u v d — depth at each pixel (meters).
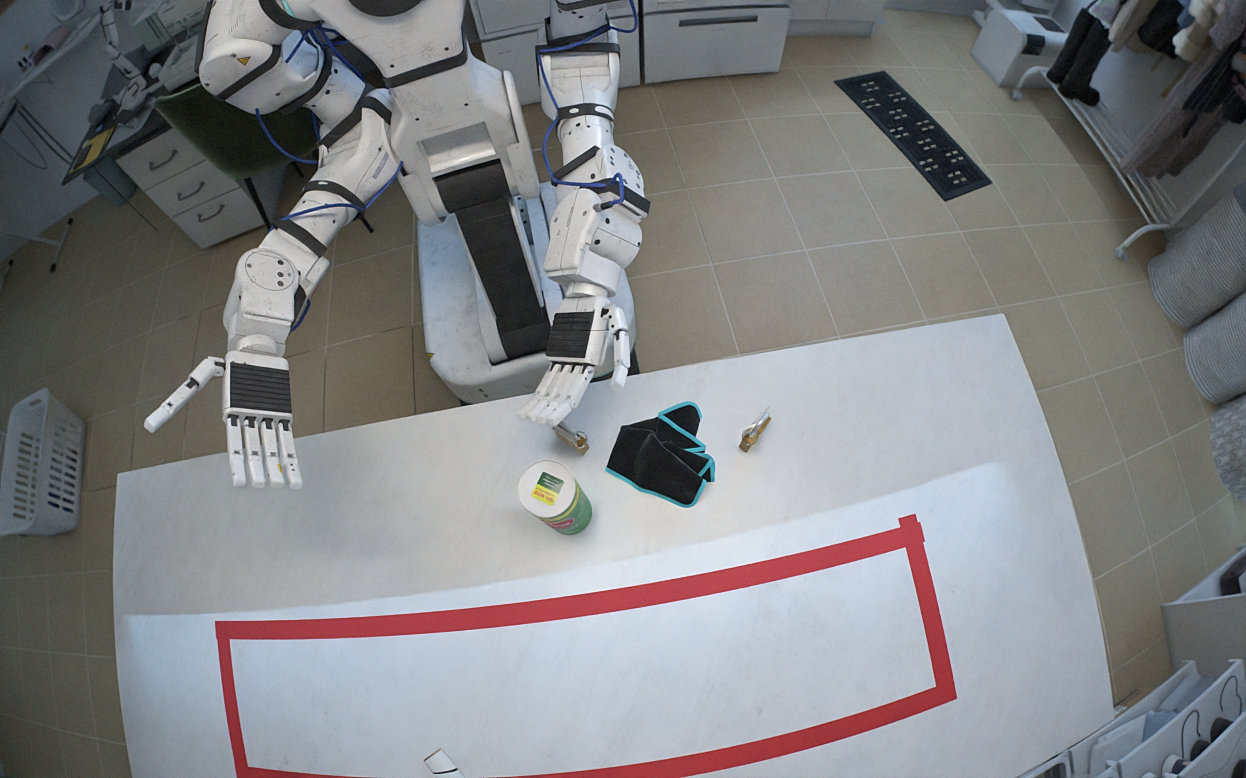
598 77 0.761
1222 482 1.431
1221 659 0.984
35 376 1.646
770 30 1.876
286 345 1.661
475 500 0.771
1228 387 1.441
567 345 0.664
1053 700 0.638
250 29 0.429
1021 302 1.705
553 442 0.802
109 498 1.447
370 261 1.774
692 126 1.980
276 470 0.462
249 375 0.494
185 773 0.583
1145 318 1.693
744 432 0.806
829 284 1.718
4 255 1.961
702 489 0.743
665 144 1.943
